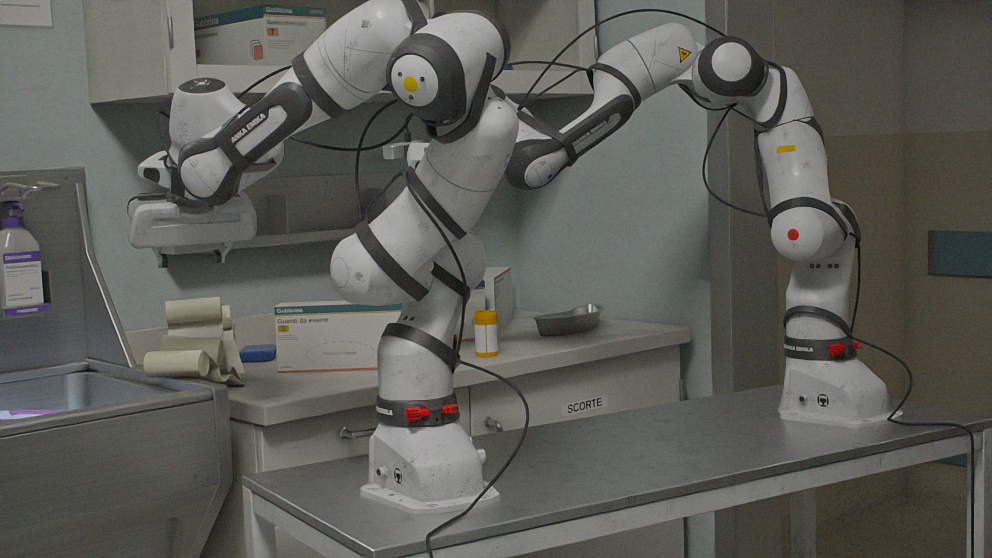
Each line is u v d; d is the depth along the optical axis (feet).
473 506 5.809
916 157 14.574
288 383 7.532
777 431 7.188
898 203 14.660
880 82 14.272
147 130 8.399
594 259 10.050
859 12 13.918
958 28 14.052
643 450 6.858
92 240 8.185
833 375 7.363
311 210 9.277
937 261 14.428
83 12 8.055
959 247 14.215
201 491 6.789
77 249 7.865
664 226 9.486
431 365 6.078
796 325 7.520
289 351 7.887
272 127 5.803
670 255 9.471
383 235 5.872
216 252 6.868
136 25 7.554
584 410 8.662
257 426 6.988
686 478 6.256
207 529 7.098
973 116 14.023
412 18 5.560
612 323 9.556
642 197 9.619
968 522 7.430
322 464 6.809
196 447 6.729
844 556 13.116
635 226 9.699
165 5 7.288
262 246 8.736
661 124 9.413
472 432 7.997
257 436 6.997
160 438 6.587
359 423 7.402
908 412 7.554
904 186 14.720
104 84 7.936
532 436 7.287
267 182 9.016
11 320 7.614
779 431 7.186
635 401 9.010
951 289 14.412
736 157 9.023
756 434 7.134
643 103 9.522
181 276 8.621
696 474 6.324
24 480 6.119
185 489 6.699
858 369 7.408
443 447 5.968
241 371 7.790
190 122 6.240
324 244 9.384
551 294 10.447
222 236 6.756
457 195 5.704
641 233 9.661
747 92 7.368
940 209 14.417
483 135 5.540
